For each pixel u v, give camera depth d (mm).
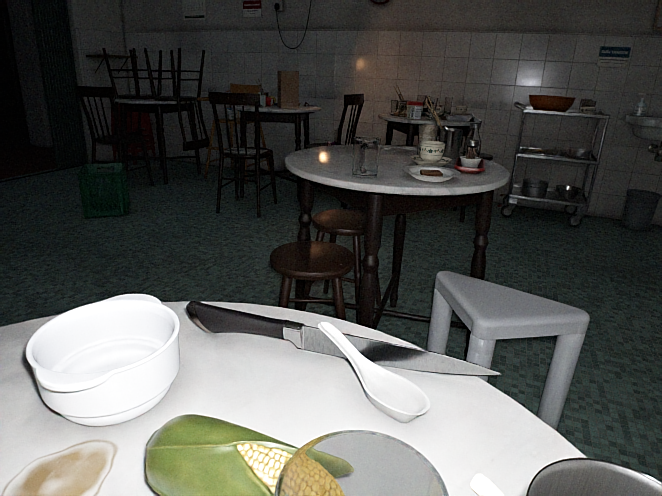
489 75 3681
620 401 1533
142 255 2593
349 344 434
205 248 2730
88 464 327
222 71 4631
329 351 469
